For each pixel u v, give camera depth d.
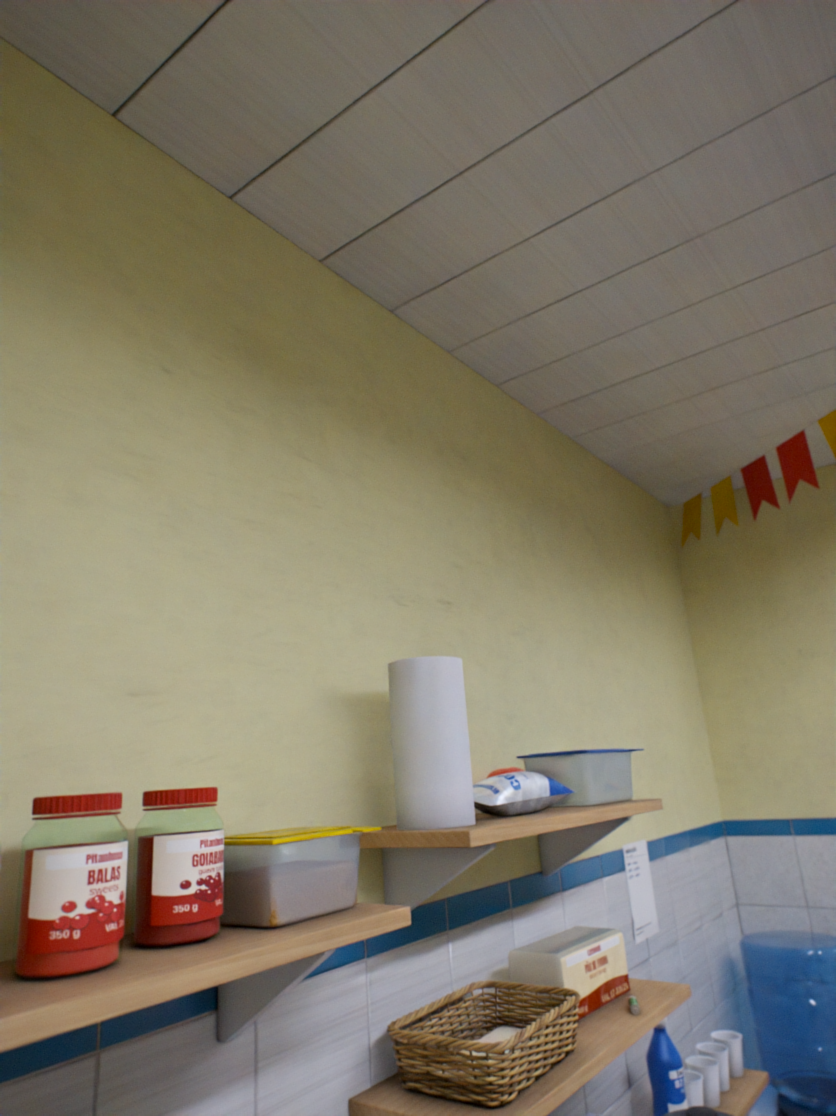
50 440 0.832
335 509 1.201
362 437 1.304
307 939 0.708
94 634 0.822
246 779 0.941
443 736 1.027
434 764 1.014
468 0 0.892
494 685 1.468
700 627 2.553
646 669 2.156
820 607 2.341
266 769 0.970
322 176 1.136
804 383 1.867
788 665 2.364
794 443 1.873
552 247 1.323
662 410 1.960
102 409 0.895
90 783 0.781
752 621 2.455
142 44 0.919
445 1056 0.930
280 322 1.197
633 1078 1.555
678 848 2.041
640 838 1.856
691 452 2.238
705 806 2.294
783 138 1.122
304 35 0.921
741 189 1.217
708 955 2.039
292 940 0.694
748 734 2.396
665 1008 1.245
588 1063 1.018
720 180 1.195
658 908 1.847
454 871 1.025
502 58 0.968
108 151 0.993
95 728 0.798
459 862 1.023
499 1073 0.897
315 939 0.716
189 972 0.606
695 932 2.004
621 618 2.090
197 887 0.702
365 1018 1.009
